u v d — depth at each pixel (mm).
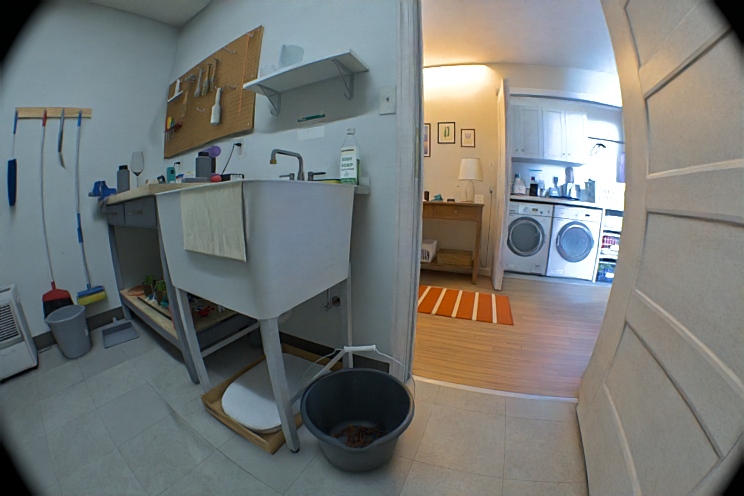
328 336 1227
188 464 563
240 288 585
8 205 545
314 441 773
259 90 1012
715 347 204
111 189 1169
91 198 1131
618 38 488
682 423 226
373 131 948
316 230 718
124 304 1366
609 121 2517
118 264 1320
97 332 1153
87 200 1104
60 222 929
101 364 886
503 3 1306
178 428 698
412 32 793
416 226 993
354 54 776
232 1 1104
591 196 2446
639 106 489
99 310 1229
